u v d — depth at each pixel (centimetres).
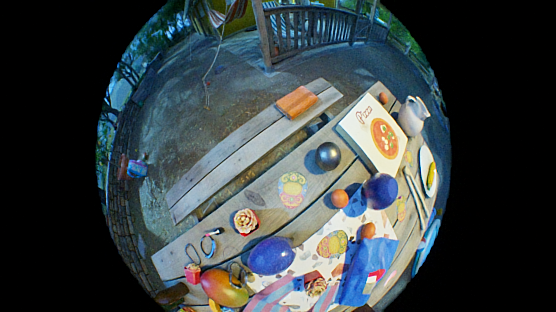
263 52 125.9
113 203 66.9
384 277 16.2
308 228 28.4
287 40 129.3
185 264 26.2
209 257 26.1
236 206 32.3
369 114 33.0
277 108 78.3
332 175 32.0
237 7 82.9
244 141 73.0
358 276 16.9
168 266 25.1
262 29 94.9
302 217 29.5
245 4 84.4
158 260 25.6
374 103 34.3
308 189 31.7
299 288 22.0
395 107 36.8
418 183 24.3
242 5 87.5
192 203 64.0
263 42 111.6
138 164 112.6
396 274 14.2
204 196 64.8
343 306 16.0
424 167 24.8
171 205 64.8
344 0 299.8
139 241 84.7
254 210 31.5
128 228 84.4
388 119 31.6
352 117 33.2
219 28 216.5
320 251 25.4
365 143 30.0
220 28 218.2
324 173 32.5
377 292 14.0
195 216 65.0
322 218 28.7
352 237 25.1
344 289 17.7
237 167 68.3
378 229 23.9
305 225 28.7
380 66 155.3
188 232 30.5
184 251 28.1
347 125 32.5
